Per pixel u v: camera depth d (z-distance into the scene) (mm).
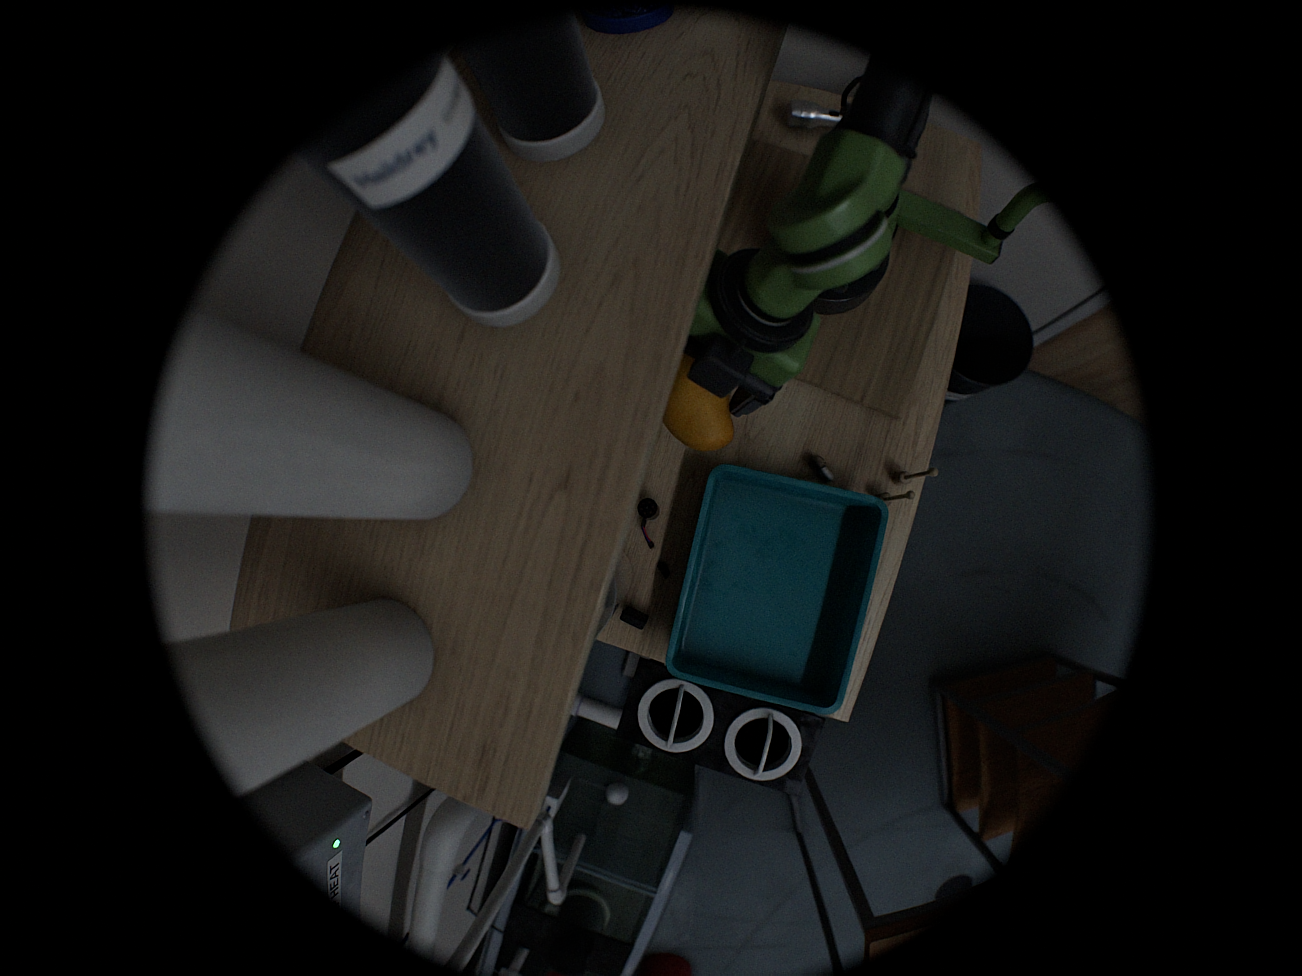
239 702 125
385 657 201
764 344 267
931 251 645
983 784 1184
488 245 182
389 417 175
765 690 613
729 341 285
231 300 204
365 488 168
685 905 1516
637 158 239
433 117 121
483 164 153
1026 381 1458
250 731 125
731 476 650
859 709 1482
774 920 1474
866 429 659
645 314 234
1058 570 1417
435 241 167
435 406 246
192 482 101
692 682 669
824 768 1486
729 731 656
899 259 651
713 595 671
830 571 653
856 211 184
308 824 276
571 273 240
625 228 238
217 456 104
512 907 1071
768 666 657
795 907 1468
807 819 1483
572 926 1050
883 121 176
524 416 240
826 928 1016
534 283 224
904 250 651
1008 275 1056
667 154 237
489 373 243
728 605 668
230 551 250
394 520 246
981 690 1375
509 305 227
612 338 236
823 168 189
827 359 658
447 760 237
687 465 689
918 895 1411
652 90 241
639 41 244
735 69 235
